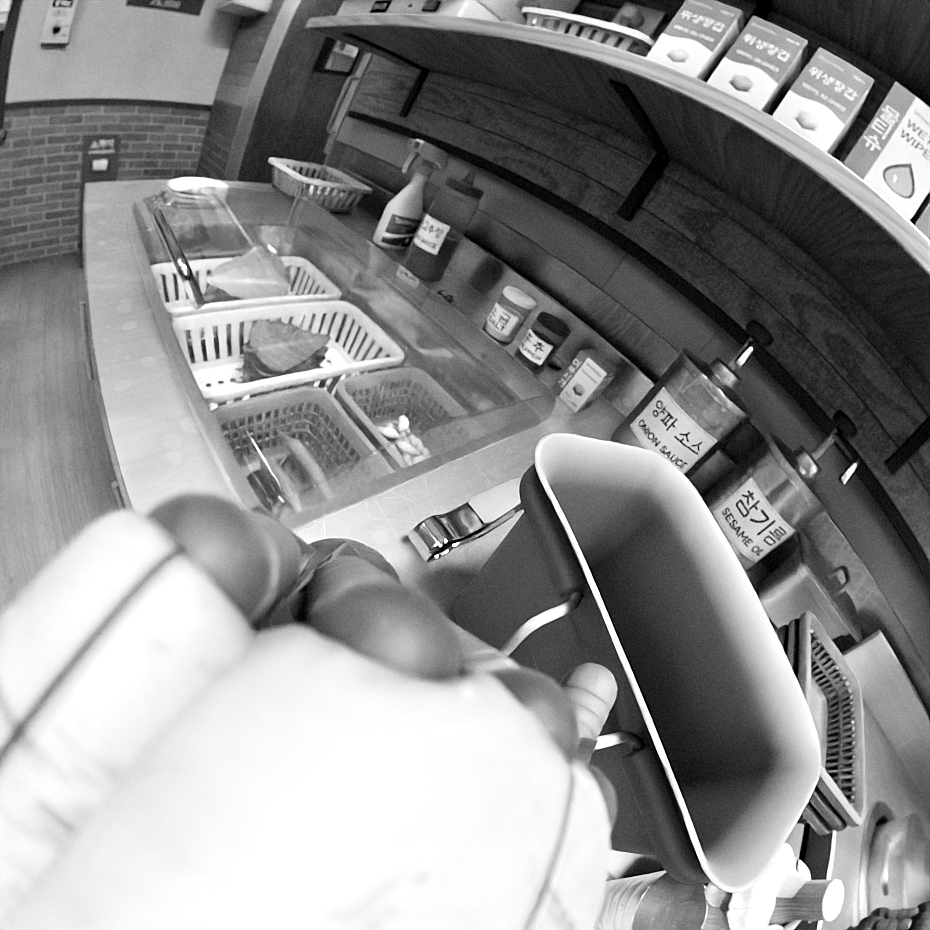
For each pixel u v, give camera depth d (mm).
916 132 129
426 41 397
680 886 116
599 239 605
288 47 955
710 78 220
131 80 914
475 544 309
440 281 681
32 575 612
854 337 374
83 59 633
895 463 368
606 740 103
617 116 399
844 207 197
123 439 215
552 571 150
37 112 655
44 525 704
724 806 114
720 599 187
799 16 195
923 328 225
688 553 209
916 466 348
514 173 618
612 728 123
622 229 546
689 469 465
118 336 265
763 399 520
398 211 638
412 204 643
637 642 224
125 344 264
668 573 216
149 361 268
